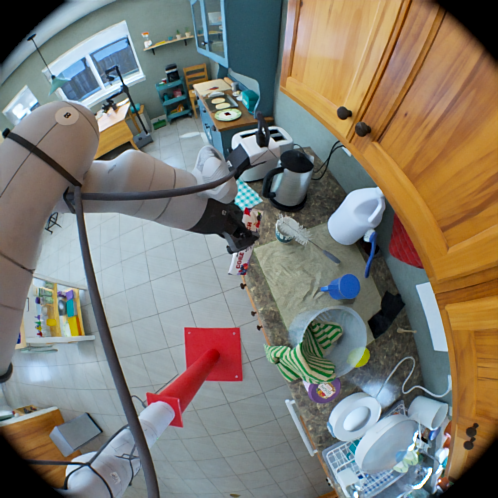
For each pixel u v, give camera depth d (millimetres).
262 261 663
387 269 650
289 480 773
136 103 1985
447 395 282
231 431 1057
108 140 1529
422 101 119
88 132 72
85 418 816
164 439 966
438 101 95
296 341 532
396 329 558
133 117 1897
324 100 304
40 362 1036
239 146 181
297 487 711
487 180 79
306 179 575
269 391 1213
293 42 247
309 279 639
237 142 630
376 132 231
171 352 1318
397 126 188
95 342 1282
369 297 610
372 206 486
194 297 1495
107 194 86
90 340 1283
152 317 1420
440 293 211
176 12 803
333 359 534
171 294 1498
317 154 869
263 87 857
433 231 195
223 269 1583
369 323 572
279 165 573
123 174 118
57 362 1107
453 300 179
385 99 172
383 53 113
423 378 452
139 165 126
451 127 100
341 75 221
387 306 586
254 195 759
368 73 165
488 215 92
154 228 1724
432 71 72
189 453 922
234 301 1488
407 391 444
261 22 419
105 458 81
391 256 624
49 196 60
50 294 956
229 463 894
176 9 755
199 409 1136
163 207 163
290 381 509
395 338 544
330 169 825
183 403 492
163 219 178
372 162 276
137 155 126
